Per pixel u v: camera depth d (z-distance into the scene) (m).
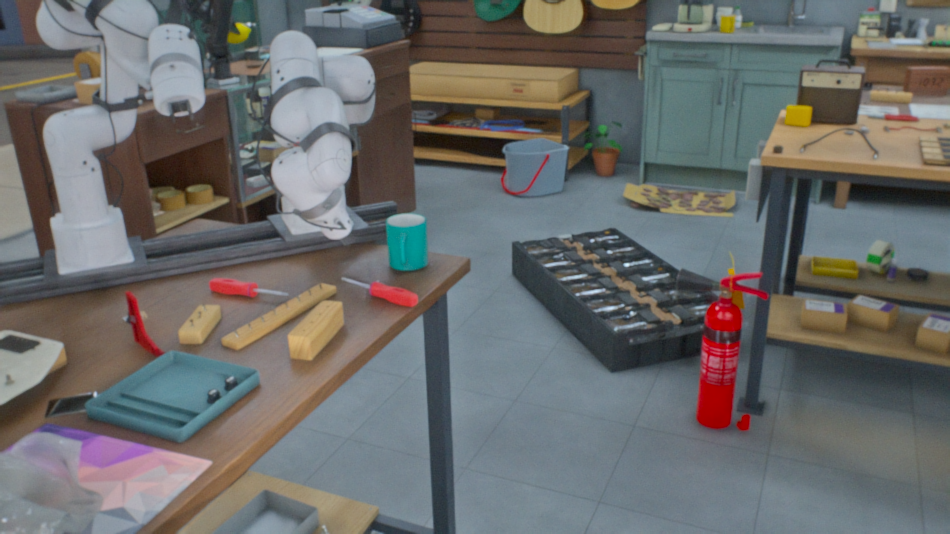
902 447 2.459
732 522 2.168
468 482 2.348
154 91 1.262
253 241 1.769
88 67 2.939
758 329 2.558
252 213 4.058
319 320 1.313
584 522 2.181
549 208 4.602
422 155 5.428
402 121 4.135
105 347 1.329
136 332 1.336
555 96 4.948
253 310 1.447
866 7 4.545
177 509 0.953
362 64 1.468
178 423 1.108
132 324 1.331
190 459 1.036
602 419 2.632
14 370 1.199
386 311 1.432
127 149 2.631
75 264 1.540
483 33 5.496
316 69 1.376
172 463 1.029
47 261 1.586
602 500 2.262
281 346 1.319
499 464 2.423
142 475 1.007
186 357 1.258
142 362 1.280
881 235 4.101
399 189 4.202
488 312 3.379
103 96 1.562
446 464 1.791
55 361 1.260
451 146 5.524
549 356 3.024
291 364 1.264
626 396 2.757
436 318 1.659
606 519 2.190
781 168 2.361
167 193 2.990
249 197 3.122
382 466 2.427
